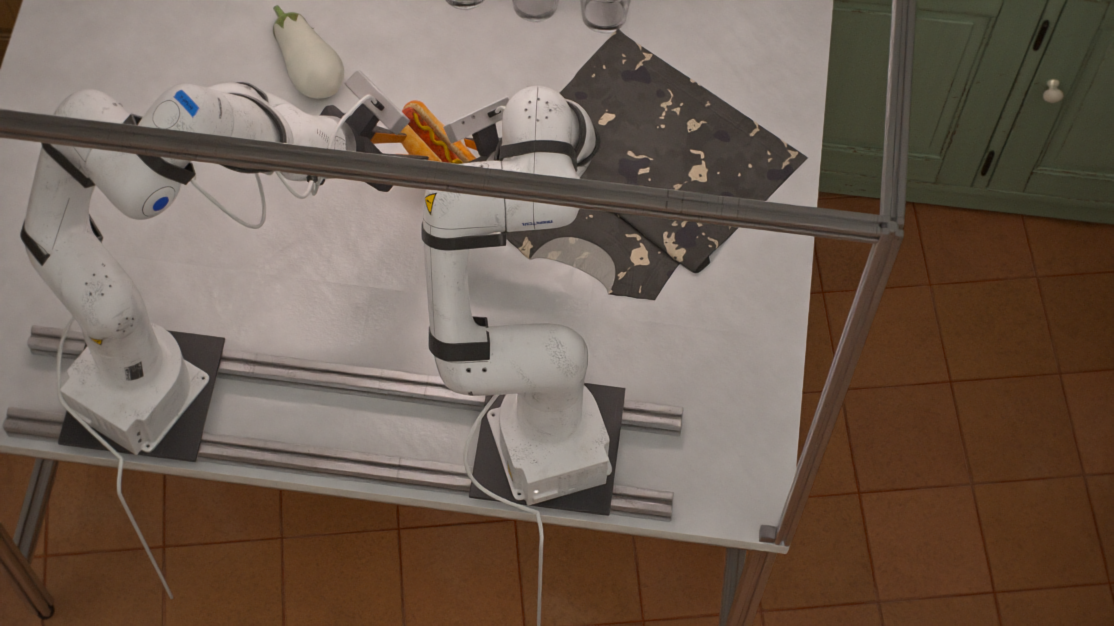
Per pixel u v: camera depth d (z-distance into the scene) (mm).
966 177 3357
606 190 1675
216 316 2489
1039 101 3127
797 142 2630
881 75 3123
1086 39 2965
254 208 2567
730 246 2550
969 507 3233
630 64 2684
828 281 3435
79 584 3145
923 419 3309
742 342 2483
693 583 3162
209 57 2682
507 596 3146
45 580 3149
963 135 3241
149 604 3130
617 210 1679
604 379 2455
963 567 3183
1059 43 2982
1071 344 3383
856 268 3449
